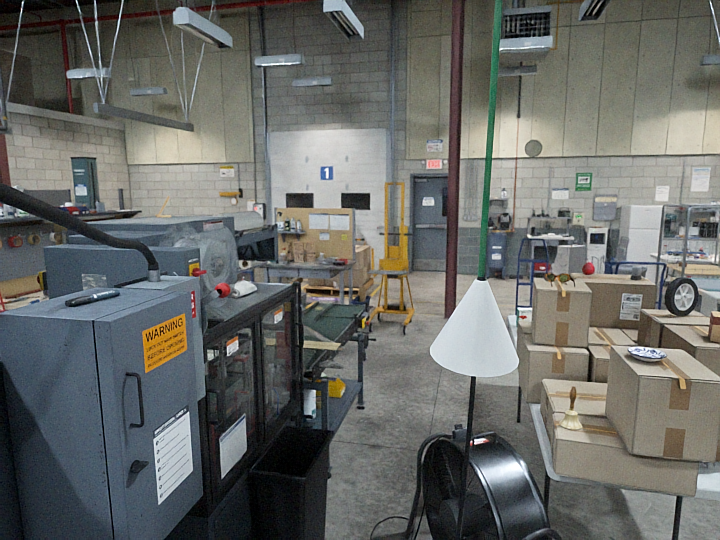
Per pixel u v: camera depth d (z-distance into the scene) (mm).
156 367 1162
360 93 10339
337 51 10310
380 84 10217
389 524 2681
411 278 10006
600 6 4143
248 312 2184
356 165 10530
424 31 9820
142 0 11083
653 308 2754
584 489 2984
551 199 9812
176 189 11692
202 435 1840
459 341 686
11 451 1137
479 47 9634
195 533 1921
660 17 8865
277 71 10671
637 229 8953
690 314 2385
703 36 8762
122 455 1056
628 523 2680
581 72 9297
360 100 10363
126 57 11404
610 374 1964
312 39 10389
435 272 10707
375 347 5669
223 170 11328
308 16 10332
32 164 9299
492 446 2097
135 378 1090
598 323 2843
